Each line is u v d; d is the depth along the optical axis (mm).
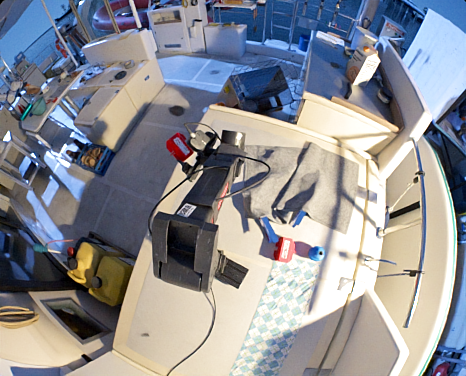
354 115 668
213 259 244
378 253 669
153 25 1699
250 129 849
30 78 1758
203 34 1837
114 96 1288
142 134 1666
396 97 640
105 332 670
